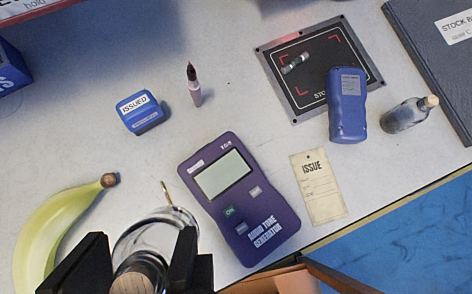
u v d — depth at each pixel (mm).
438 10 518
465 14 518
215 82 485
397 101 490
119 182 439
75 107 464
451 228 1336
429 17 514
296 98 480
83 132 455
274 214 392
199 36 504
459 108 474
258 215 390
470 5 524
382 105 487
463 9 521
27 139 448
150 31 503
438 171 463
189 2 520
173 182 442
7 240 413
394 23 515
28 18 263
